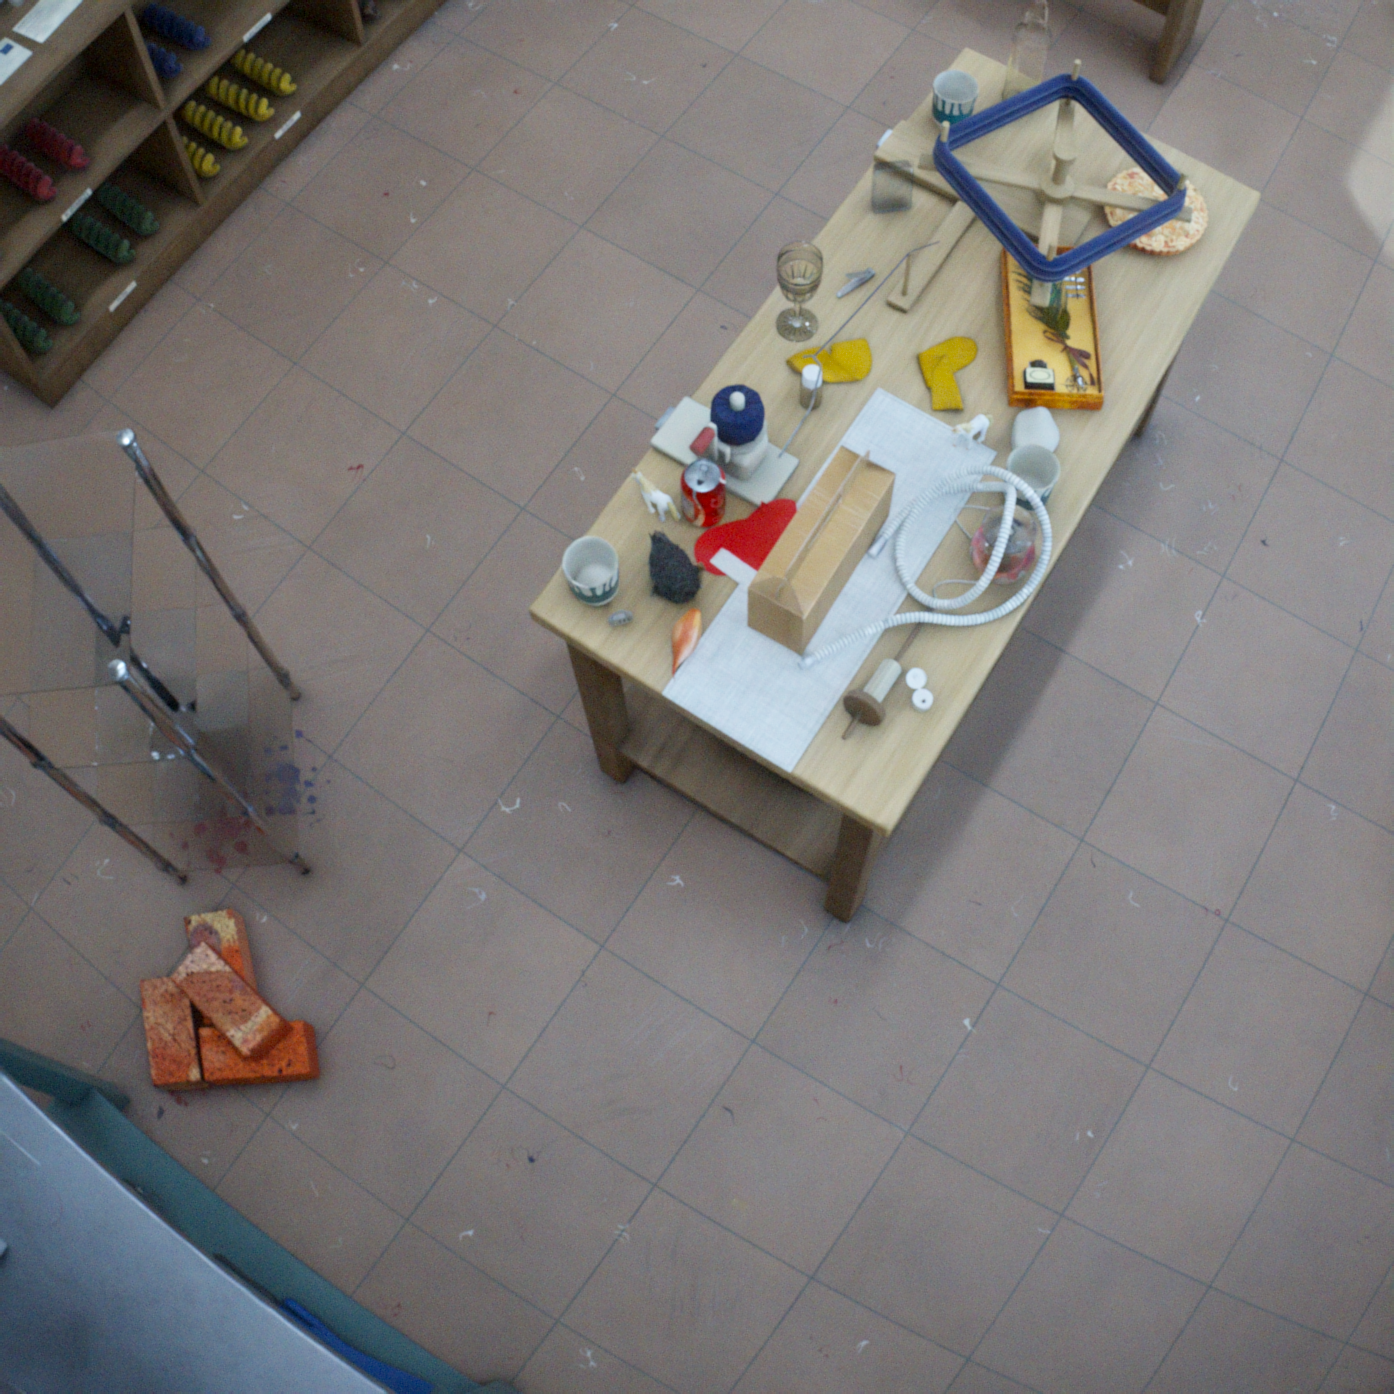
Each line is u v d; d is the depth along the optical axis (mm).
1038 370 2467
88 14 2875
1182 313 2570
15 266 2960
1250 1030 2690
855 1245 2471
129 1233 1638
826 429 2429
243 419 3295
